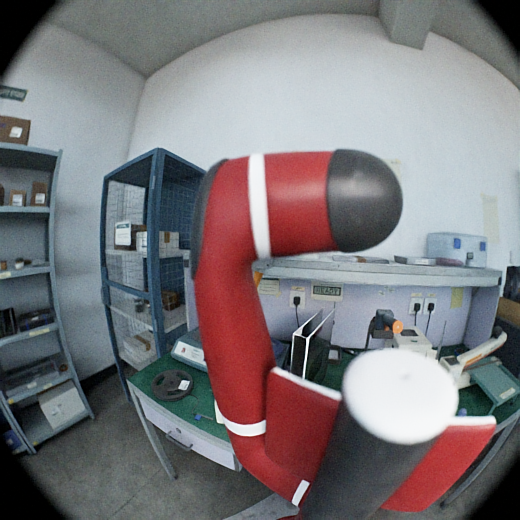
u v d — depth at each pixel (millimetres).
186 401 528
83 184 1077
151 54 1105
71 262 1029
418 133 756
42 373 485
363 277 680
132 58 1046
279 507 265
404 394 68
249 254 170
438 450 60
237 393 191
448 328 717
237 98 1094
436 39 498
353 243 162
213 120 1161
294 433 153
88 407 733
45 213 599
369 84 817
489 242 618
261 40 1001
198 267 167
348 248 169
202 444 442
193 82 1212
